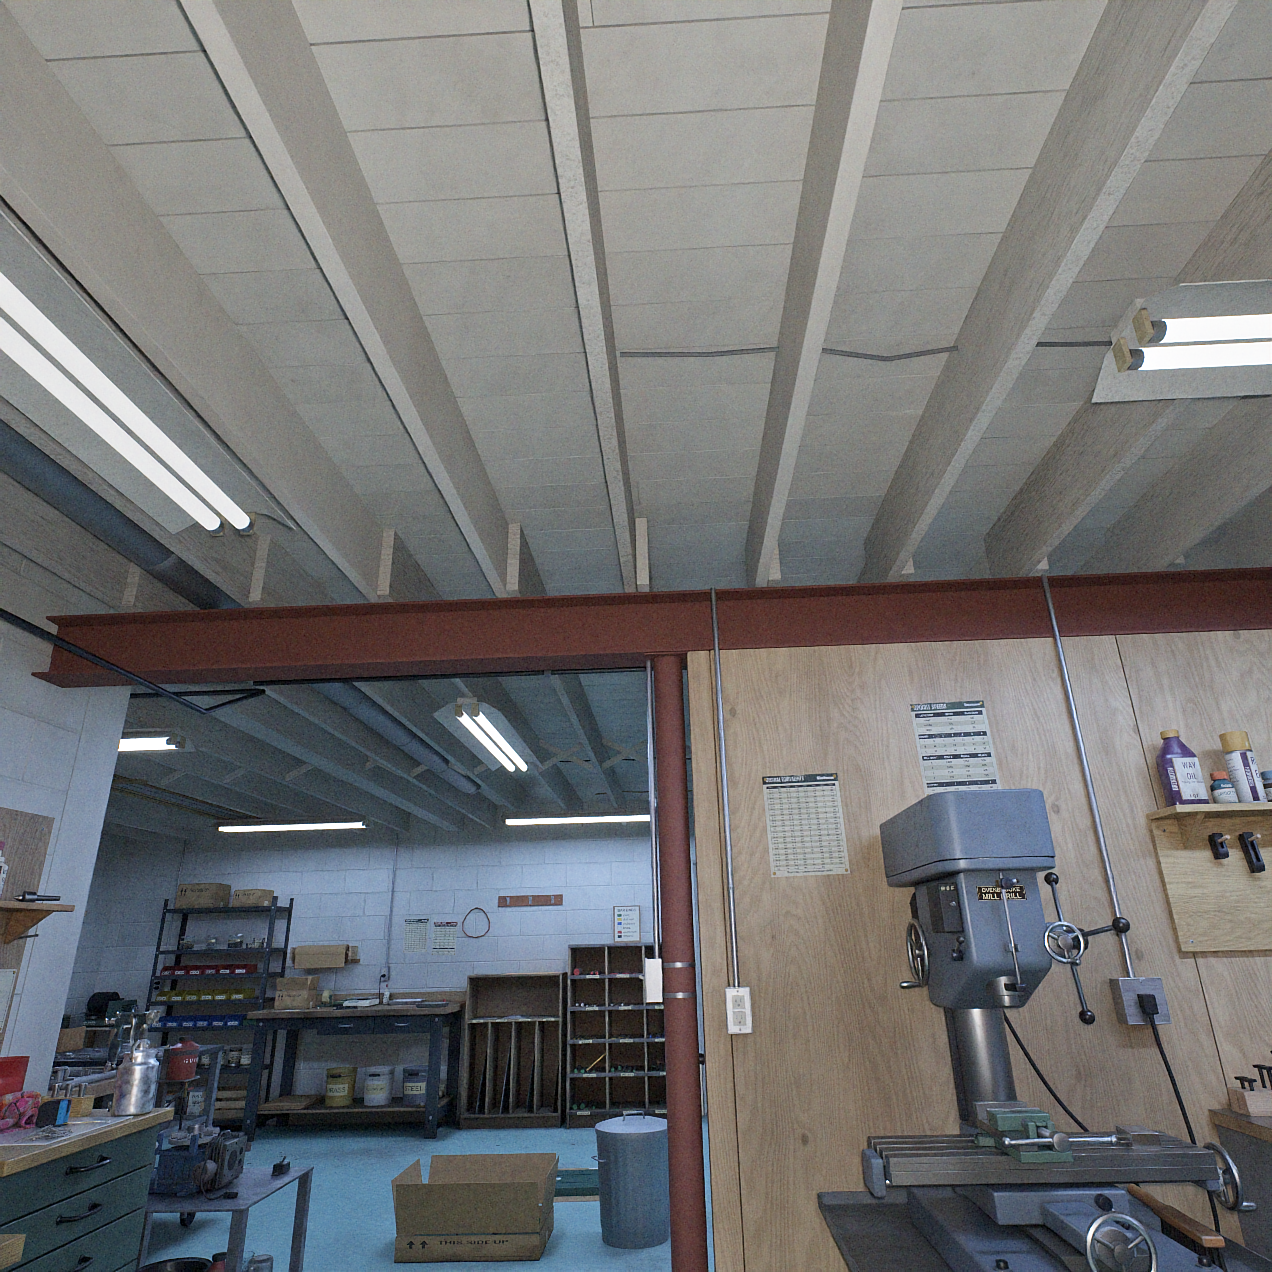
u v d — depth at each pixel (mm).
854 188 1205
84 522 2134
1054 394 2050
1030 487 2401
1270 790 2174
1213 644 2423
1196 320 1392
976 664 2431
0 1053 2351
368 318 1426
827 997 2127
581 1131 6203
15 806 2460
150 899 7433
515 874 7373
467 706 3601
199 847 7579
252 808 6336
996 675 2417
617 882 7311
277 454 1920
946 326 1812
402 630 2609
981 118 1354
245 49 1021
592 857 7398
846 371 1947
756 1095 2054
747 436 2186
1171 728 2339
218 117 1319
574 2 1127
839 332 1822
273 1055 6904
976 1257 1403
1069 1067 2047
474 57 1241
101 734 2841
